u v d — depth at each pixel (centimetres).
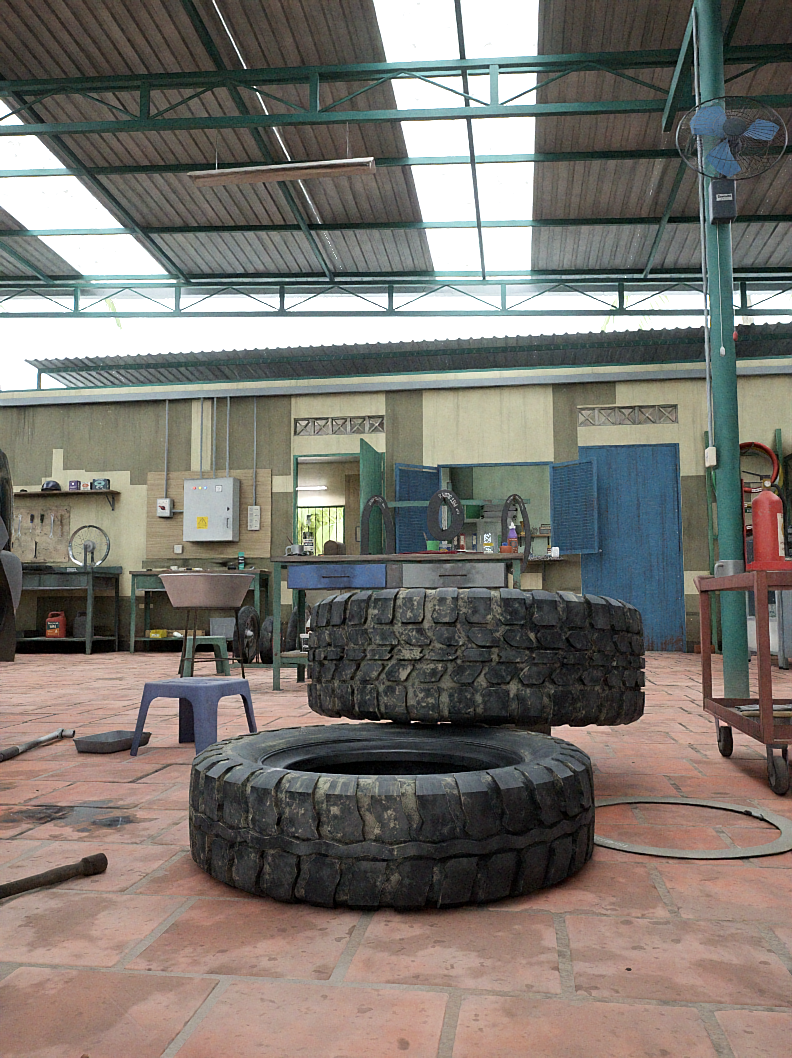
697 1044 87.8
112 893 136.1
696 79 421.0
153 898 133.1
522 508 650.0
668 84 592.9
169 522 934.7
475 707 183.8
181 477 937.4
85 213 826.1
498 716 182.7
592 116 636.3
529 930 119.0
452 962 108.4
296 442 924.0
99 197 795.5
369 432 918.9
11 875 144.8
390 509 902.6
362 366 1006.9
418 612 188.9
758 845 161.1
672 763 246.6
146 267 950.6
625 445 873.9
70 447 961.4
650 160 690.6
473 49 568.1
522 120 642.2
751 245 822.6
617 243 834.9
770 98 527.8
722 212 399.9
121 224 845.4
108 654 866.3
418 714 185.7
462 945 113.8
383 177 733.2
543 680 184.6
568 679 186.6
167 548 932.4
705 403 865.9
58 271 968.8
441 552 470.6
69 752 270.2
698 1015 94.0
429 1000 98.0
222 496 905.5
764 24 531.4
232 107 644.3
